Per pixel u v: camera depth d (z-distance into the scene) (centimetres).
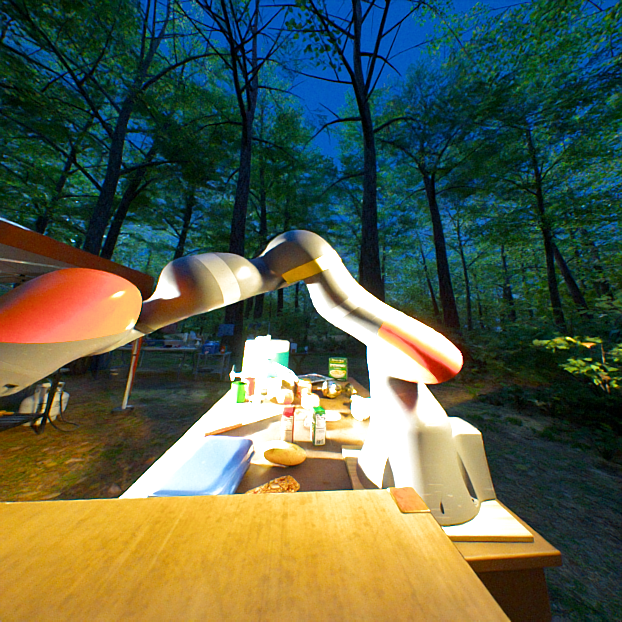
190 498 18.2
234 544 14.5
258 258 51.9
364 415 79.6
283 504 17.9
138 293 32.2
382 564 13.5
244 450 49.5
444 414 47.6
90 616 10.7
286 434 61.6
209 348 409.8
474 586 12.4
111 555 13.6
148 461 157.6
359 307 48.1
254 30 1103.1
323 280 46.5
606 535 108.5
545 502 128.9
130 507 17.2
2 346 21.9
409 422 44.6
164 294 37.0
